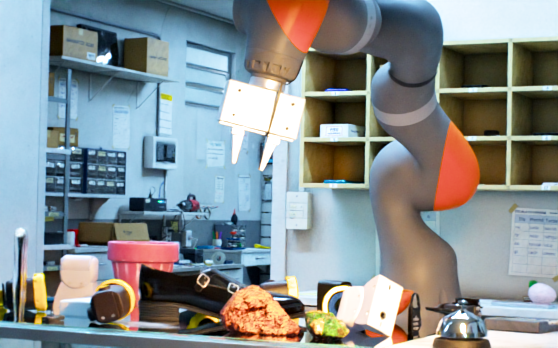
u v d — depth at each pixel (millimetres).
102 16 8546
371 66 3670
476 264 3751
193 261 9252
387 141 3652
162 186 9264
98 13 8503
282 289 2359
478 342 1786
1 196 4281
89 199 8422
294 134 2169
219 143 10043
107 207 8616
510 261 3702
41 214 4543
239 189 10354
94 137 8470
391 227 2747
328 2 2185
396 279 2726
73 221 8259
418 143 2649
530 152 3660
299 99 2170
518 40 3473
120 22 8746
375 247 3896
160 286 2166
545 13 3686
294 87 4038
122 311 2077
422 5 2459
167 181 9328
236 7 2175
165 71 8849
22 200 4388
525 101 3607
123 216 8796
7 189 4310
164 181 9280
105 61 8416
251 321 1965
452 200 2741
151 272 2173
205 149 9841
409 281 2710
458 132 2718
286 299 2194
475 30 3778
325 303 2102
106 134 8599
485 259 3740
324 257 3970
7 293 2268
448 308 2250
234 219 10082
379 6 2466
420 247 2721
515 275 3698
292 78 2159
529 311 3306
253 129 2167
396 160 2742
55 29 7763
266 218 10688
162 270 2228
